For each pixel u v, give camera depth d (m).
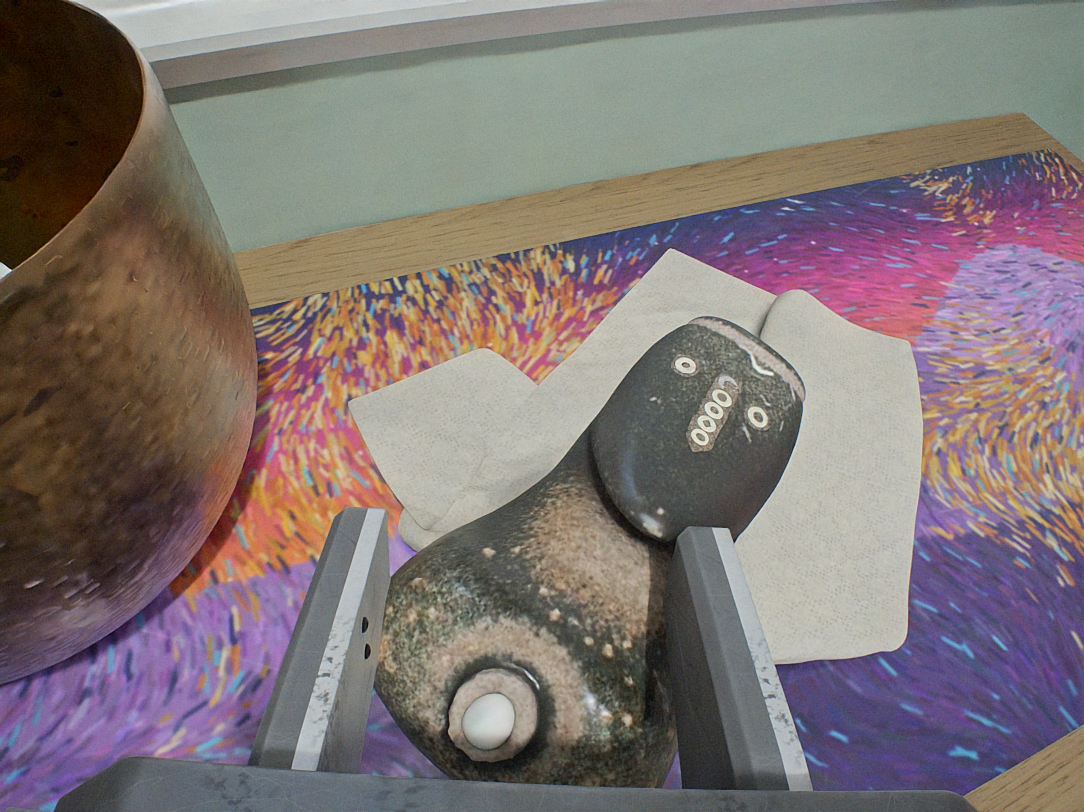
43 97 0.339
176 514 0.281
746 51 0.541
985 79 0.653
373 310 0.477
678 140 0.581
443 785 0.083
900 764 0.335
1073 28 0.643
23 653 0.260
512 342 0.469
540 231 0.536
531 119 0.520
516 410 0.424
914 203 0.586
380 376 0.447
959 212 0.584
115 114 0.335
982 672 0.363
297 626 0.117
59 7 0.291
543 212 0.548
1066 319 0.521
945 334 0.501
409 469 0.408
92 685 0.331
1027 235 0.575
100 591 0.265
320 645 0.112
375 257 0.509
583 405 0.429
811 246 0.544
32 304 0.201
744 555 0.359
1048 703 0.355
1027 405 0.469
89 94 0.331
